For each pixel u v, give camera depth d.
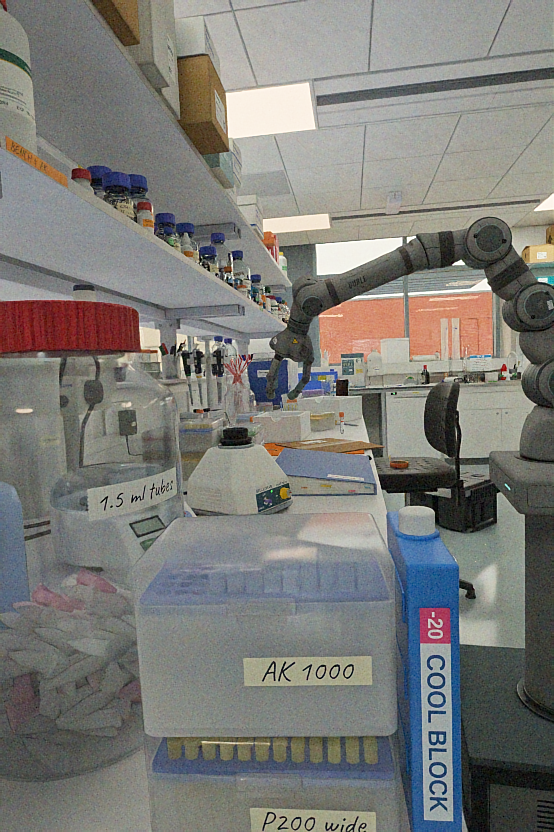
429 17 2.281
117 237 0.976
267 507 0.820
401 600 0.249
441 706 0.234
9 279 1.117
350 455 1.230
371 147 3.623
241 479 0.806
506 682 1.322
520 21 2.333
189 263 1.263
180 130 1.228
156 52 0.988
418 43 2.465
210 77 1.214
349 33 2.367
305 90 2.842
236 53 2.478
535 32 2.417
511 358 6.057
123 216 0.896
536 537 1.182
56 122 1.147
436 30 2.373
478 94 2.984
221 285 1.577
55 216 0.833
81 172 0.893
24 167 0.636
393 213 4.894
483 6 2.223
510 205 5.134
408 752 0.253
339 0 2.149
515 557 2.930
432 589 0.231
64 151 1.295
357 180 4.256
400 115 3.174
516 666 1.389
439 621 0.230
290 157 3.729
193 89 1.214
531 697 1.228
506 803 1.074
